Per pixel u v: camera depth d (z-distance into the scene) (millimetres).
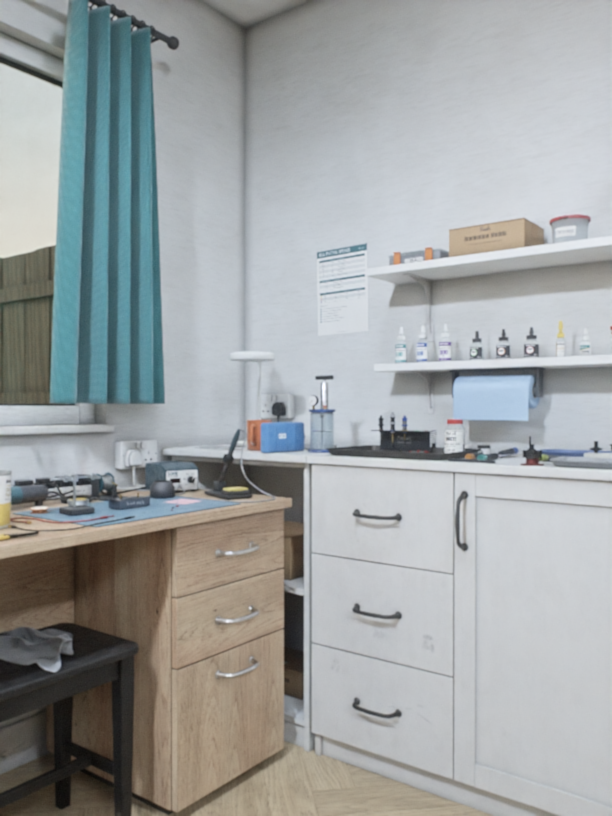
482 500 1749
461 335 2229
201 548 1777
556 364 1906
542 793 1655
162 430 2434
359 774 1955
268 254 2695
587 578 1601
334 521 2002
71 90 1987
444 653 1802
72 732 1958
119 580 1837
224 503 1897
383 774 1945
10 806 1798
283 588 2036
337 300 2507
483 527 1748
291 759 2038
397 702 1883
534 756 1674
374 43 2415
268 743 1985
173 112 2470
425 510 1833
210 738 1804
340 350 2500
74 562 1951
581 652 1609
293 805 1803
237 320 2732
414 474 1851
